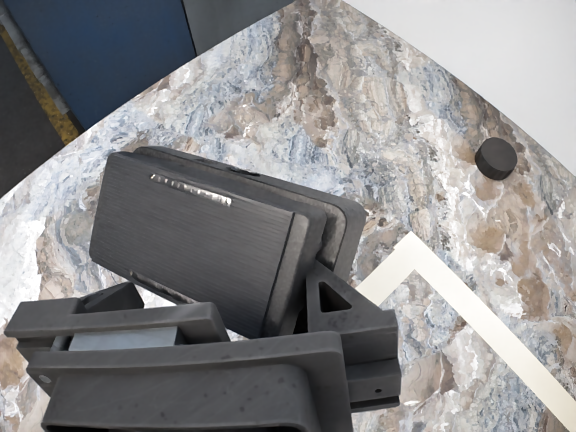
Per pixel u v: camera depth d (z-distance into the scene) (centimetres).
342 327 14.4
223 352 11.3
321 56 61.1
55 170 53.4
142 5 102.7
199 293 17.4
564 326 42.7
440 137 54.3
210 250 17.2
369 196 50.6
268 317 16.6
